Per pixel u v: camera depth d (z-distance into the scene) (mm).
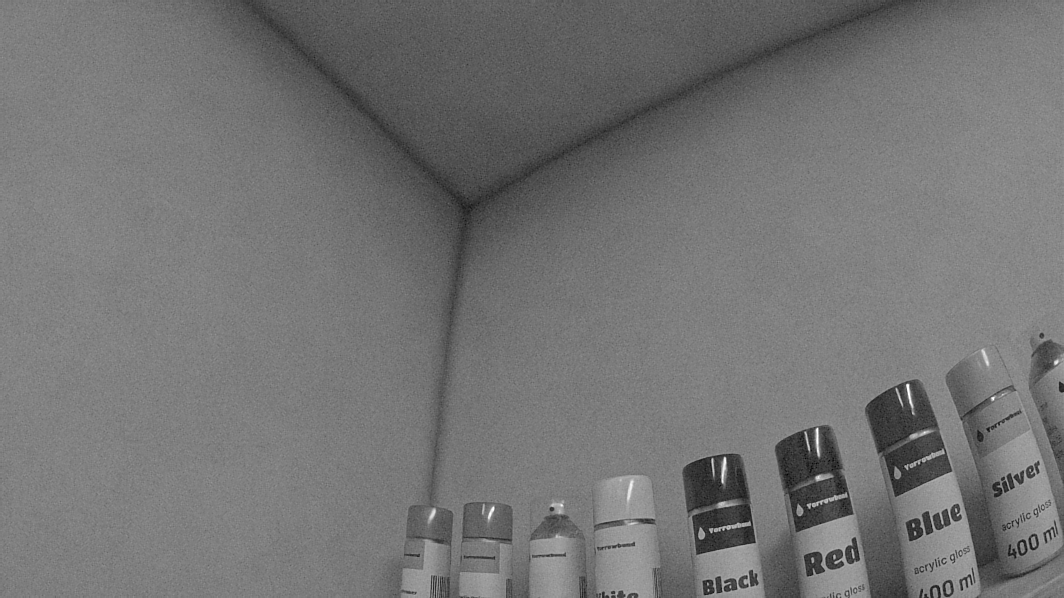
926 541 199
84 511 272
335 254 812
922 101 550
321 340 713
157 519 355
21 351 259
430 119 1081
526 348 853
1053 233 302
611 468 610
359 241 884
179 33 568
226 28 683
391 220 1000
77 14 352
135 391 396
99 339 368
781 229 643
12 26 231
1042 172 334
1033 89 368
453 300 1098
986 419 216
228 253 598
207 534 406
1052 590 81
